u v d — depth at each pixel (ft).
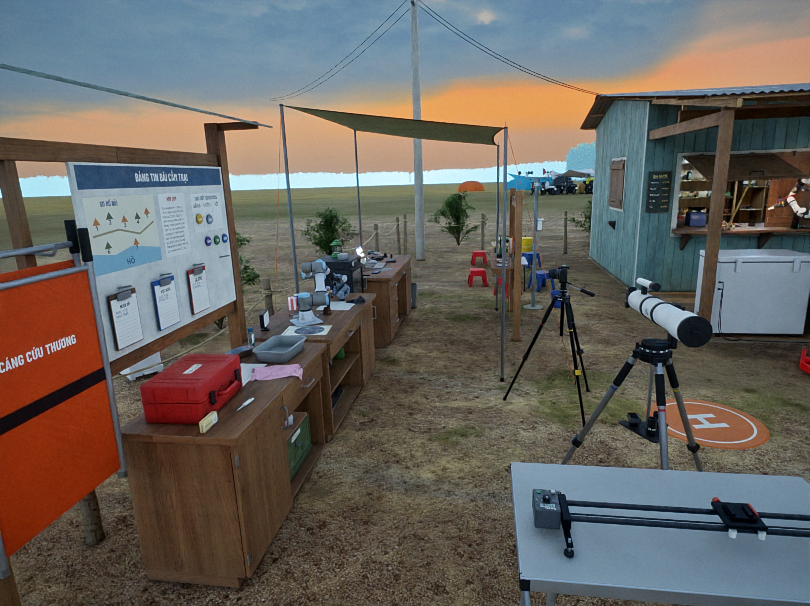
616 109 28.938
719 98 15.281
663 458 7.537
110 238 7.007
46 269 5.861
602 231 32.252
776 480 5.706
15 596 5.597
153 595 7.448
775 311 17.579
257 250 45.377
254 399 7.966
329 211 37.226
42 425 5.669
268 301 15.728
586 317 21.018
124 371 15.839
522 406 13.135
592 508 5.333
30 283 5.464
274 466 8.264
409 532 8.597
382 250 42.776
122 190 7.237
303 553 8.191
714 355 16.277
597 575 4.444
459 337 18.944
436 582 7.517
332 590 7.432
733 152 23.052
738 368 15.160
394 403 13.555
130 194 7.400
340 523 8.879
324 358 11.101
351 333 12.291
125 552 8.344
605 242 31.415
